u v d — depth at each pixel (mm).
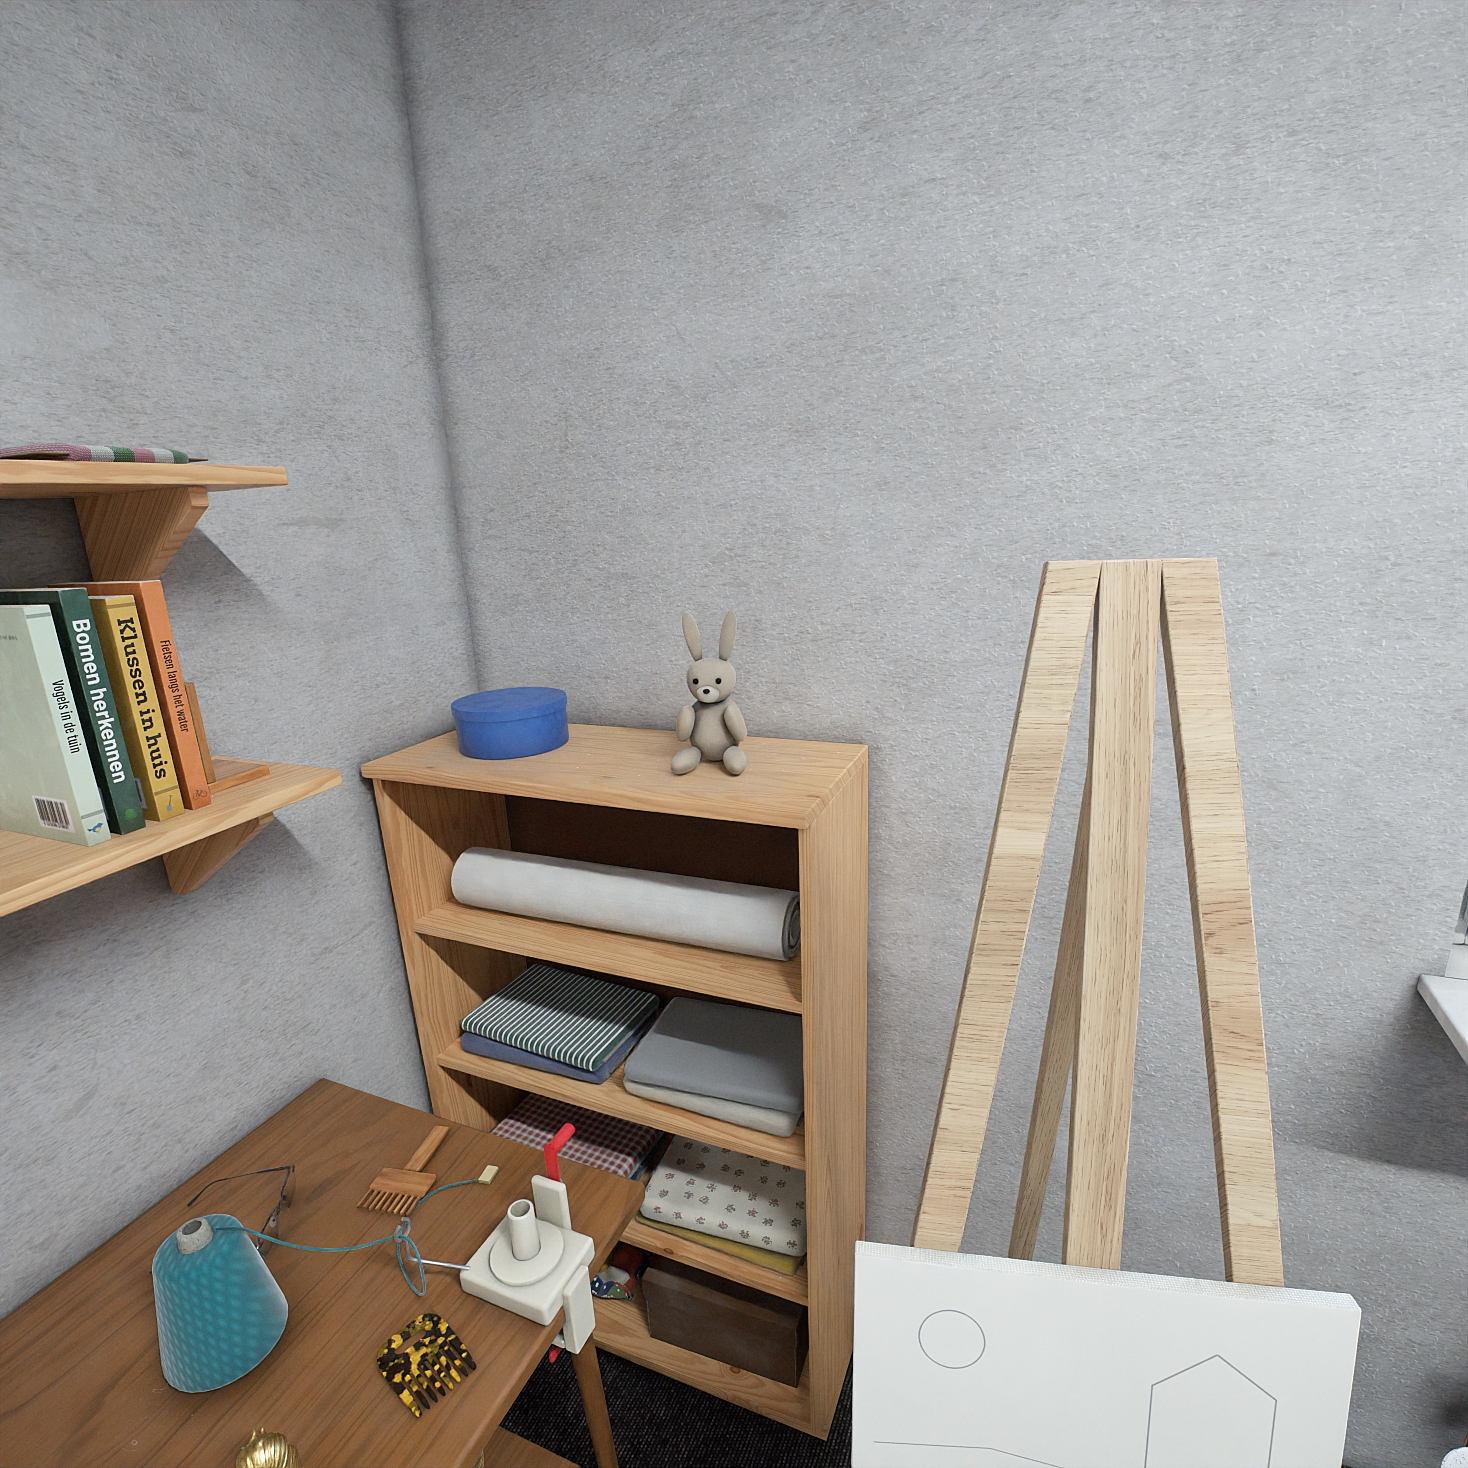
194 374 1021
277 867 1186
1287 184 900
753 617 1304
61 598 733
